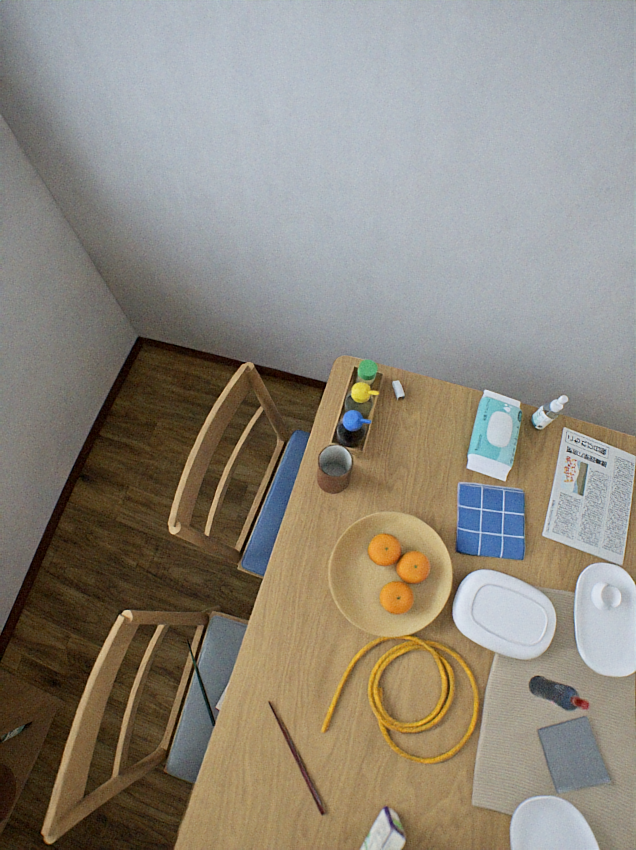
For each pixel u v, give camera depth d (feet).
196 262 4.092
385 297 3.774
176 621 2.926
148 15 2.052
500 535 2.720
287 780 2.208
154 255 4.160
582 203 2.309
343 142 2.493
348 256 3.448
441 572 2.616
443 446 3.013
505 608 2.459
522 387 4.314
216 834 2.103
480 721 2.297
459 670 2.426
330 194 2.915
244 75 2.234
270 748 2.283
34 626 4.636
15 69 2.551
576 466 2.895
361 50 1.947
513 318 3.457
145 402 5.791
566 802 2.044
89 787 3.962
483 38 1.747
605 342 3.288
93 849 3.759
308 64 2.086
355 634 2.544
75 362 4.792
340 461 2.889
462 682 2.396
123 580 4.863
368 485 2.921
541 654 2.426
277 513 3.719
